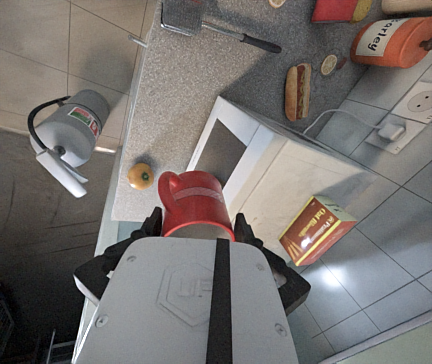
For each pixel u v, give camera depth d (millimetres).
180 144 524
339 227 344
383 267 448
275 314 90
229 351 67
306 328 579
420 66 452
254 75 468
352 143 554
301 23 428
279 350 76
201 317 83
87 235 1817
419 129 428
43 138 669
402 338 196
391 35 413
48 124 662
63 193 1477
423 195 411
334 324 516
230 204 332
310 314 576
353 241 510
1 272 1781
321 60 496
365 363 217
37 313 2363
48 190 1426
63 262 1946
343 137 580
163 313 84
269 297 98
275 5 390
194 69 421
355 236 508
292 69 455
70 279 2147
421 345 184
